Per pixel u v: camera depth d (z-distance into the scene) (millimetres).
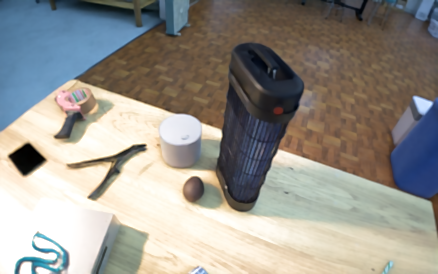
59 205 523
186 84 2300
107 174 659
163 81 2300
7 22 3135
